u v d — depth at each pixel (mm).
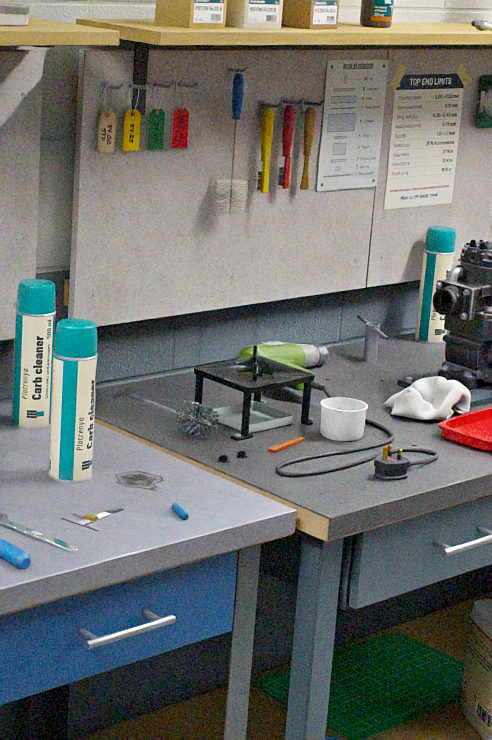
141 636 2283
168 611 2308
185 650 3295
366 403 2970
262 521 2368
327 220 3216
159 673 3260
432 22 3334
